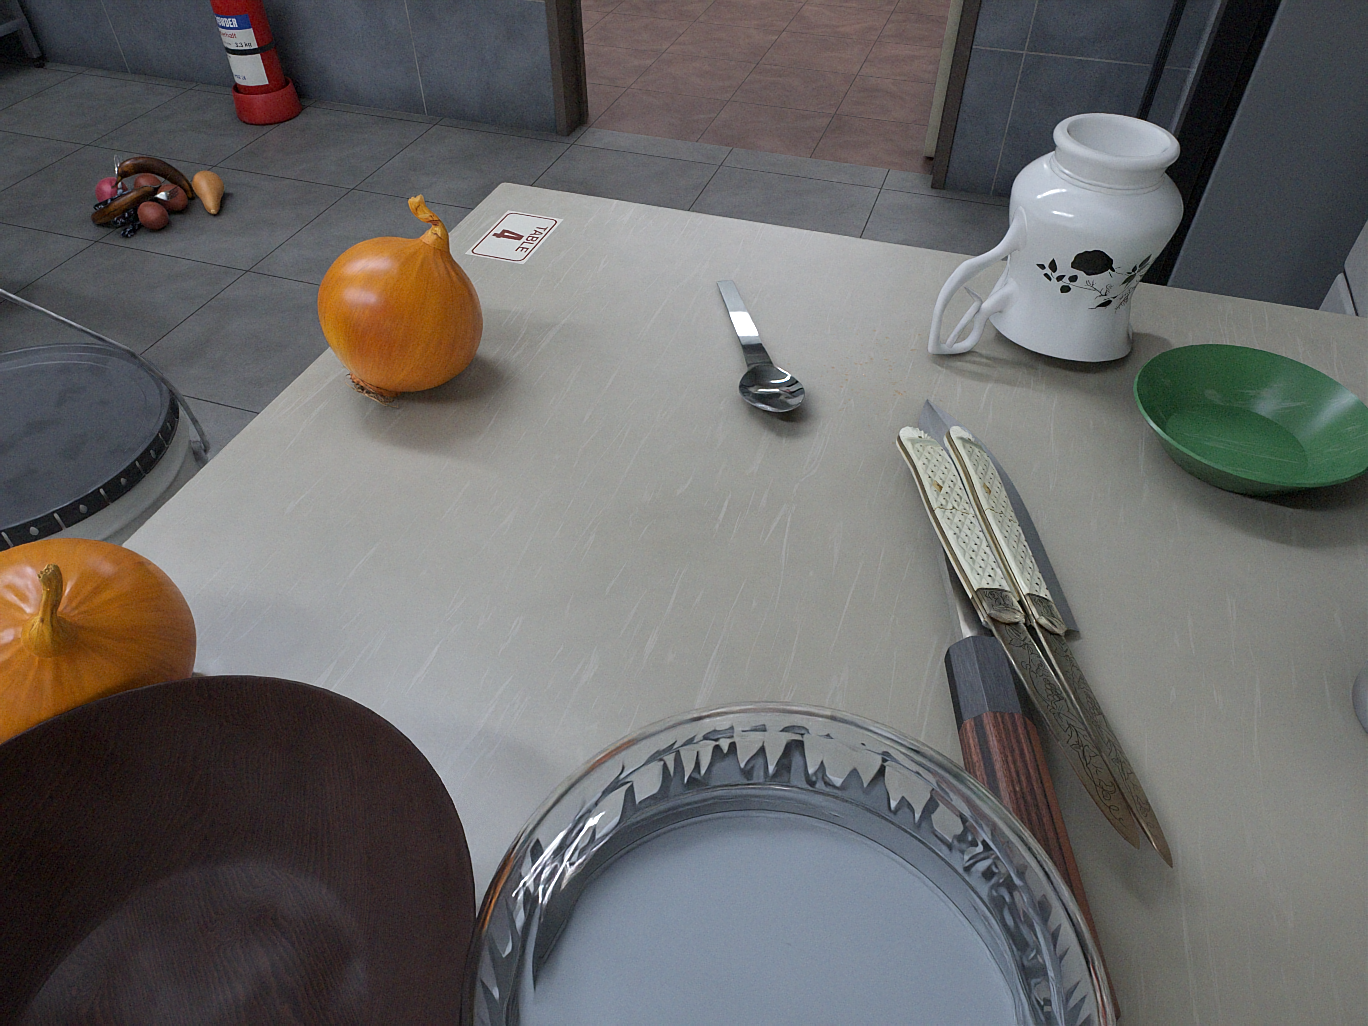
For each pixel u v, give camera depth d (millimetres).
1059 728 319
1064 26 1953
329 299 442
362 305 434
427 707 352
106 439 1001
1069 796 325
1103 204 433
